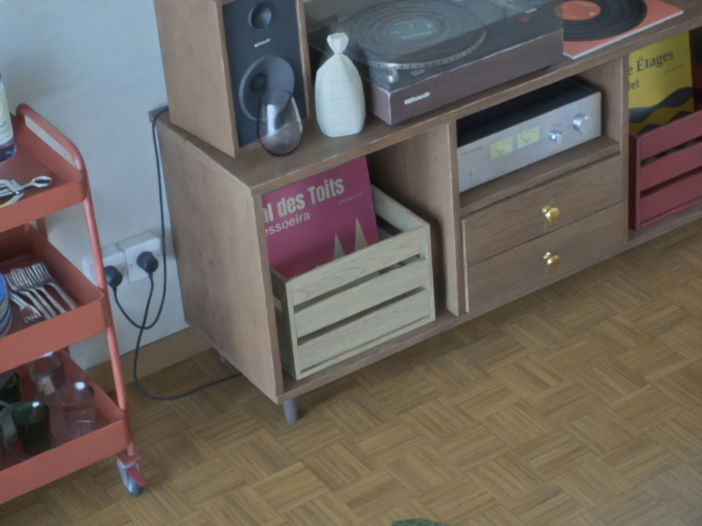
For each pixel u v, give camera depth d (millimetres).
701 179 4197
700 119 4109
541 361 3960
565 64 3774
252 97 3553
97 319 3413
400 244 3763
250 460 3747
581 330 4047
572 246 4006
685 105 4333
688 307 4090
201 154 3579
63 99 3632
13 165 3420
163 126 3695
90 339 3918
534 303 4150
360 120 3574
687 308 4087
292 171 3483
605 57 3812
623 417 3772
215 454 3773
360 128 3589
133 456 3640
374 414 3846
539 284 4011
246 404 3911
